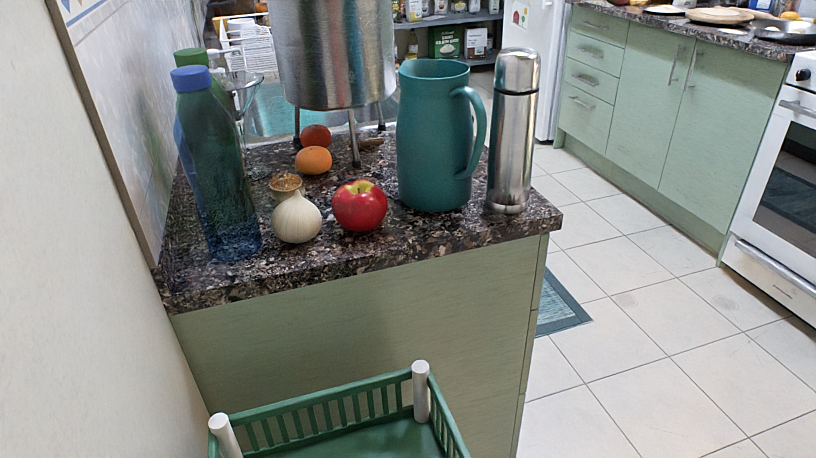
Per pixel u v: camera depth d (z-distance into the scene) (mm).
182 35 1286
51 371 333
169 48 1039
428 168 752
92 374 395
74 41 475
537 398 1534
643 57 2203
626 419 1456
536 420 1468
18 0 390
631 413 1473
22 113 364
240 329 706
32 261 338
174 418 590
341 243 736
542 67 2884
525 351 942
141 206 601
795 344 1667
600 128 2595
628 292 1930
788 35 1622
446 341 854
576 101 2677
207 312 674
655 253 2134
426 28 4463
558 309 1861
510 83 676
